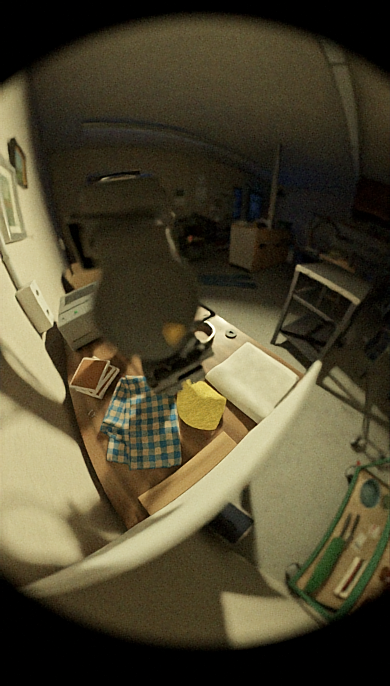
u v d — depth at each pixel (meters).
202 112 0.889
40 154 0.509
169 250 0.064
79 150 1.159
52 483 0.109
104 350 0.466
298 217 4.713
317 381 1.197
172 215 0.118
